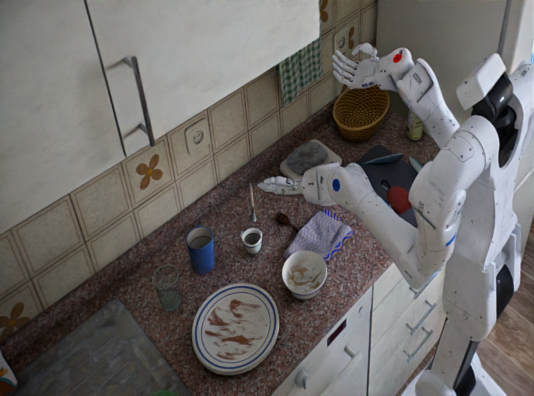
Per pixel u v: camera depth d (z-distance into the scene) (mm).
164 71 1223
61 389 1539
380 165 2120
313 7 1505
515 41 1861
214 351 1584
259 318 1660
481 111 1337
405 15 2151
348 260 1830
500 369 2667
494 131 1324
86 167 1168
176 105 1280
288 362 1592
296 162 2083
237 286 1714
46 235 1549
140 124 1223
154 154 1717
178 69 1248
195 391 1533
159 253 1833
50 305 1642
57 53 1040
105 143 1180
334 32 2153
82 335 1635
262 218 1940
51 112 1071
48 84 1048
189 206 1895
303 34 1514
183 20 1212
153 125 1253
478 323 1586
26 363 1583
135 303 1710
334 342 1791
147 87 1205
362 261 1828
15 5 961
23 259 1526
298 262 1765
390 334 2142
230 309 1680
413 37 2164
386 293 1971
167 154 1754
